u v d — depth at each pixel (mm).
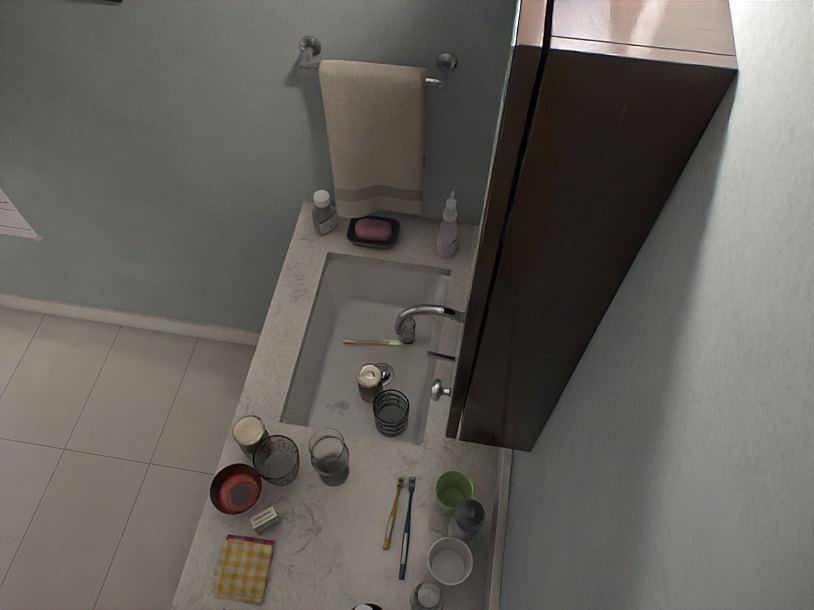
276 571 1172
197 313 2255
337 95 1209
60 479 2120
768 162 322
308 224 1582
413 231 1574
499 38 1141
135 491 2101
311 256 1533
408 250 1544
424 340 1606
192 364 2337
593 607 514
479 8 1099
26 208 1867
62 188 1752
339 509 1230
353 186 1393
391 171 1360
